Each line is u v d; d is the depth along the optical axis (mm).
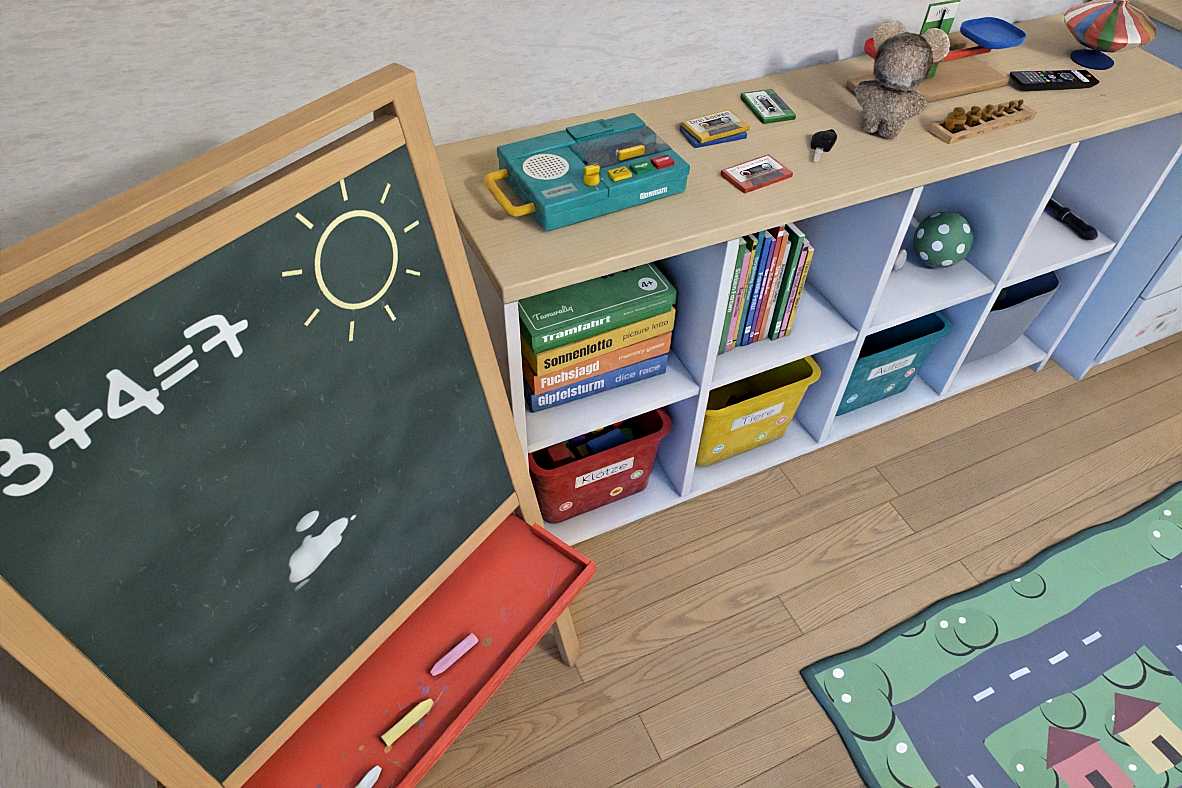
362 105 787
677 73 1453
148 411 715
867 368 1783
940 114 1447
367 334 887
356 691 1063
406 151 851
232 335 757
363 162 810
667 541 1751
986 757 1460
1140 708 1529
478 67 1279
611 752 1450
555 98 1379
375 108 802
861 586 1692
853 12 1532
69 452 672
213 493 795
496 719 1483
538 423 1407
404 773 996
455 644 1111
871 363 1773
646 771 1430
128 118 1107
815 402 1813
